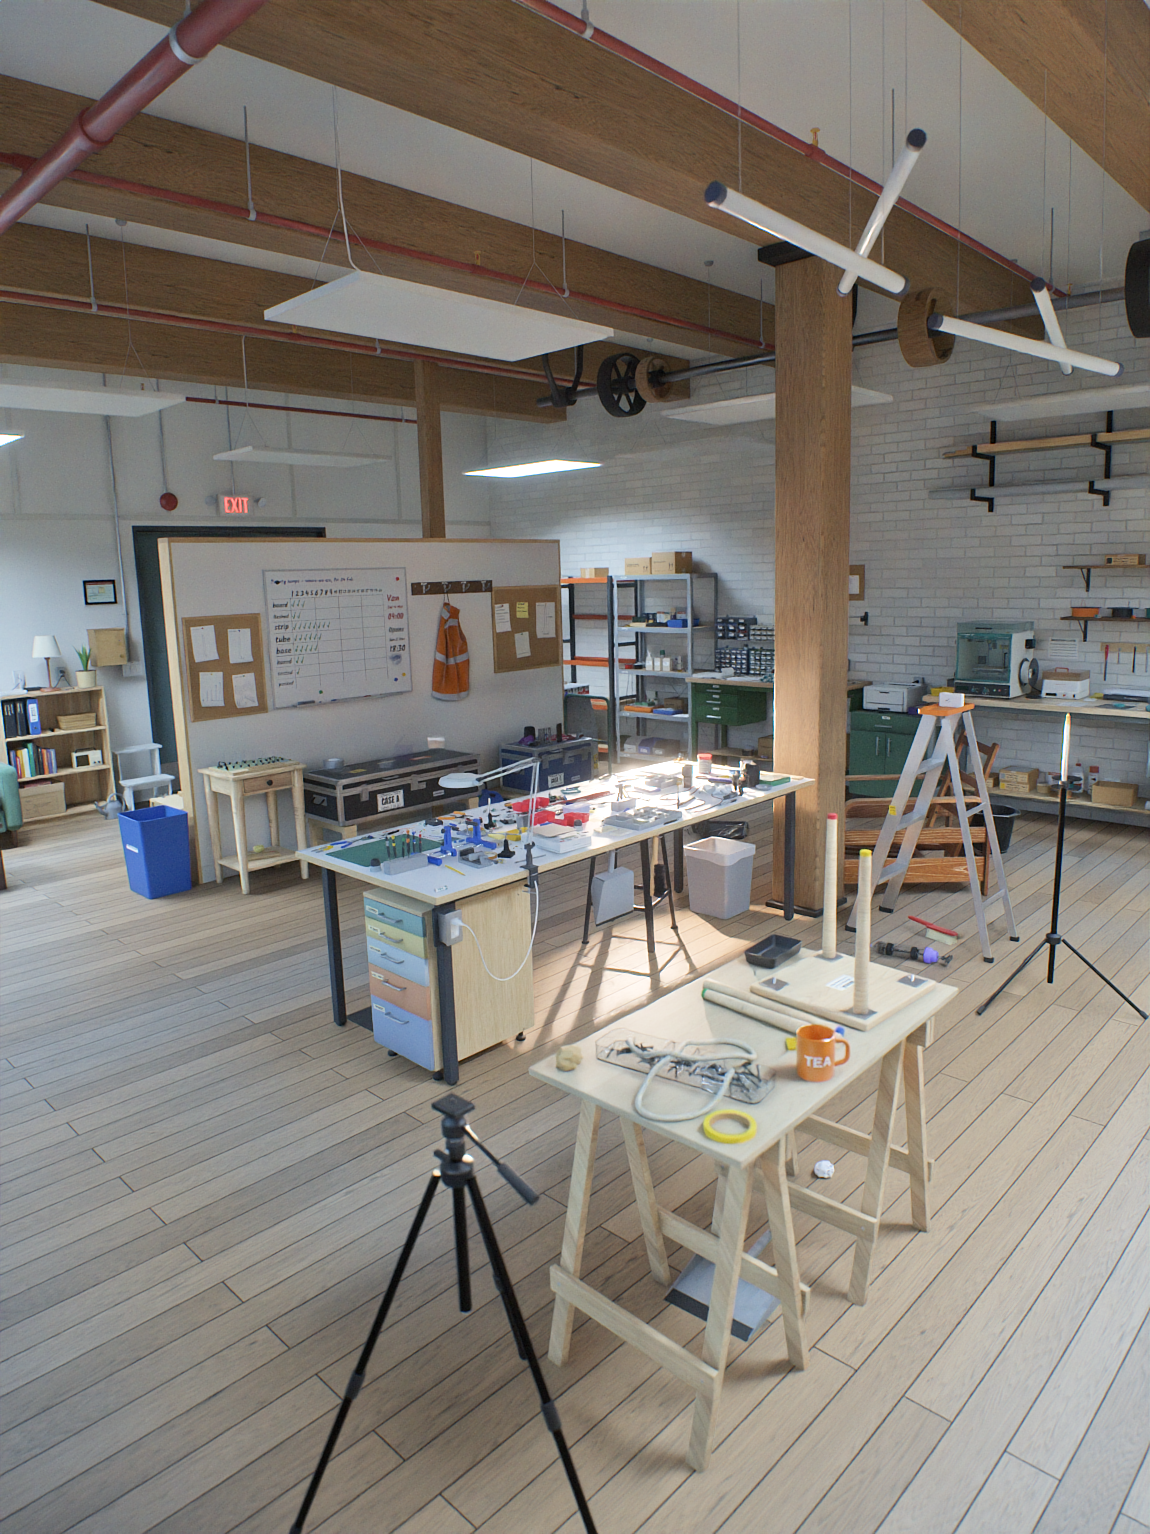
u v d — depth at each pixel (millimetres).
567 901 5571
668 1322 2381
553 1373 2231
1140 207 5074
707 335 6490
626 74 3548
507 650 7688
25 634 7649
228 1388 2196
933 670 7668
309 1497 1799
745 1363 2242
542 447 10227
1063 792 3948
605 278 5749
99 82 3536
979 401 7107
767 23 3312
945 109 3970
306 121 3955
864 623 8013
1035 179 4712
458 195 4823
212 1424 2095
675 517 9180
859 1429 2045
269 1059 3788
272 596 6206
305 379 7813
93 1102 3479
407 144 4217
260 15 2603
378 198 4604
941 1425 2043
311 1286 2534
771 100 3889
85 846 7016
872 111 3990
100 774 8120
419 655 7099
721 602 8965
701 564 9055
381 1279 2558
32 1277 2565
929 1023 2382
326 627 6512
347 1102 3460
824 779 5109
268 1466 1989
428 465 6988
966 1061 3616
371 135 4113
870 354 7628
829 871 2640
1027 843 6444
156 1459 2003
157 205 3914
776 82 3738
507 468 8726
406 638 6987
